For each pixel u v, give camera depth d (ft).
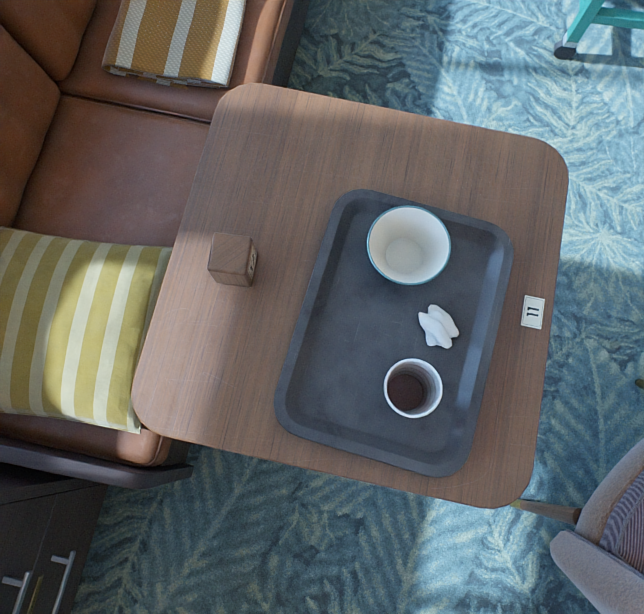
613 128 5.865
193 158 4.126
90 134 4.162
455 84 5.976
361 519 4.908
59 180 4.067
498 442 2.718
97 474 3.378
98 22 4.400
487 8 6.214
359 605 4.742
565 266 5.491
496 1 6.238
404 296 2.882
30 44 3.841
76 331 3.388
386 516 4.916
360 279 2.902
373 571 4.807
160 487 4.958
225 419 2.734
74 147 4.133
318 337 2.826
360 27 6.140
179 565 4.805
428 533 4.885
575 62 6.055
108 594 4.745
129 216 4.011
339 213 2.924
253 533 4.873
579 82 5.995
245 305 2.873
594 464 5.039
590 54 6.081
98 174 4.081
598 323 5.355
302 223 2.985
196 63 4.166
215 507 4.922
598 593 3.215
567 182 3.057
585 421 5.130
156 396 2.758
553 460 5.044
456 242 2.956
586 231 5.582
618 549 3.559
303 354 2.769
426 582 4.790
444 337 2.754
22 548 3.423
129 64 4.149
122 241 3.970
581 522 4.098
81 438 3.649
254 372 2.790
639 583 2.979
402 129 3.127
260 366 2.798
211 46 4.205
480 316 2.839
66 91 4.326
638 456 4.087
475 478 2.677
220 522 4.892
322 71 6.001
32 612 3.744
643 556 3.514
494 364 2.811
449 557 4.840
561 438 5.092
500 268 2.862
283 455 2.695
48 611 3.994
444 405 2.749
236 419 2.734
